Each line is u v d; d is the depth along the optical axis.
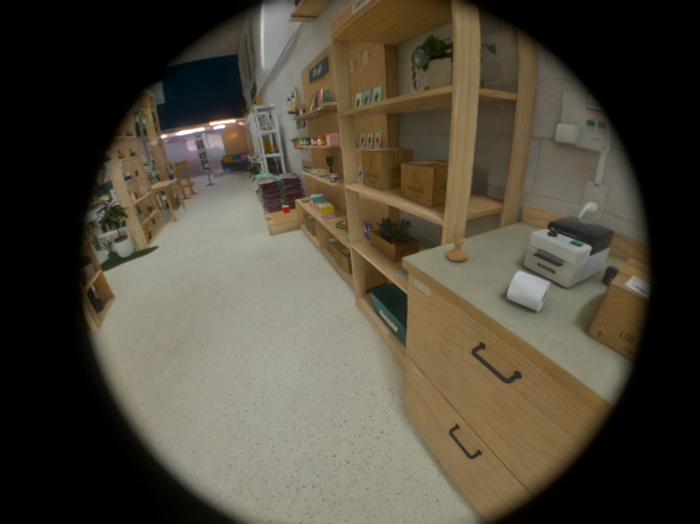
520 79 0.714
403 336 1.427
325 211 2.711
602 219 0.698
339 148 2.348
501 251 0.738
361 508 0.852
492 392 0.551
